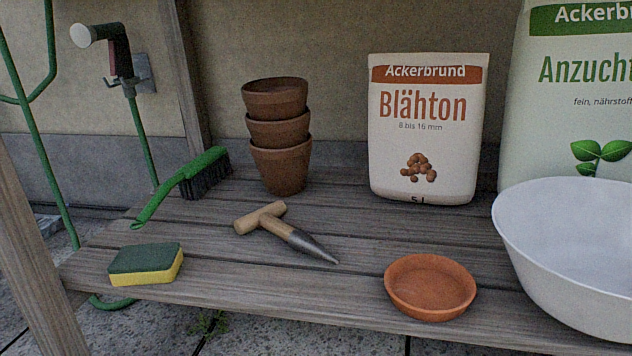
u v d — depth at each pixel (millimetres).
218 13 949
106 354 816
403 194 771
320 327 841
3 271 595
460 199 744
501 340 497
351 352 780
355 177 908
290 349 796
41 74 1141
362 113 967
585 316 438
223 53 987
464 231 695
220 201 850
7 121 1243
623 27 568
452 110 678
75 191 1282
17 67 1150
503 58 846
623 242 575
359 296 572
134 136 1142
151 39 1017
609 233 586
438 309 533
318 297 576
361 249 669
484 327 509
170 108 1087
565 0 584
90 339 854
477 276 593
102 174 1225
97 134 1182
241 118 1049
